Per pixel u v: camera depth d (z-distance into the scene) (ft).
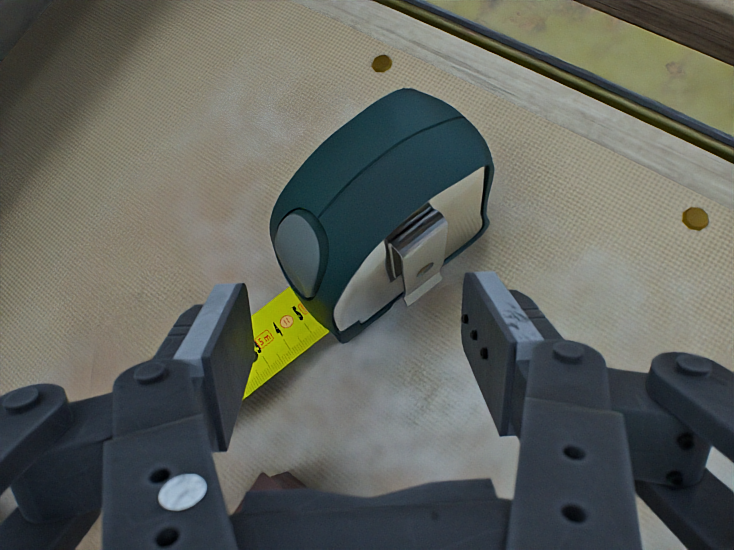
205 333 0.324
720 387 0.247
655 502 0.271
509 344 0.303
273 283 0.688
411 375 0.624
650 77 0.710
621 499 0.167
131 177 0.776
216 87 0.792
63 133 0.825
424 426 0.606
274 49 0.791
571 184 0.650
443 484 0.206
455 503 0.194
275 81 0.775
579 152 0.659
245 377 0.391
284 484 0.560
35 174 0.813
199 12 0.840
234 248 0.712
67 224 0.775
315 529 0.184
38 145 0.828
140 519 0.166
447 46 0.744
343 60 0.762
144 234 0.745
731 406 0.234
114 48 0.854
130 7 0.873
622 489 0.171
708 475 0.277
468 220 0.556
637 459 0.270
